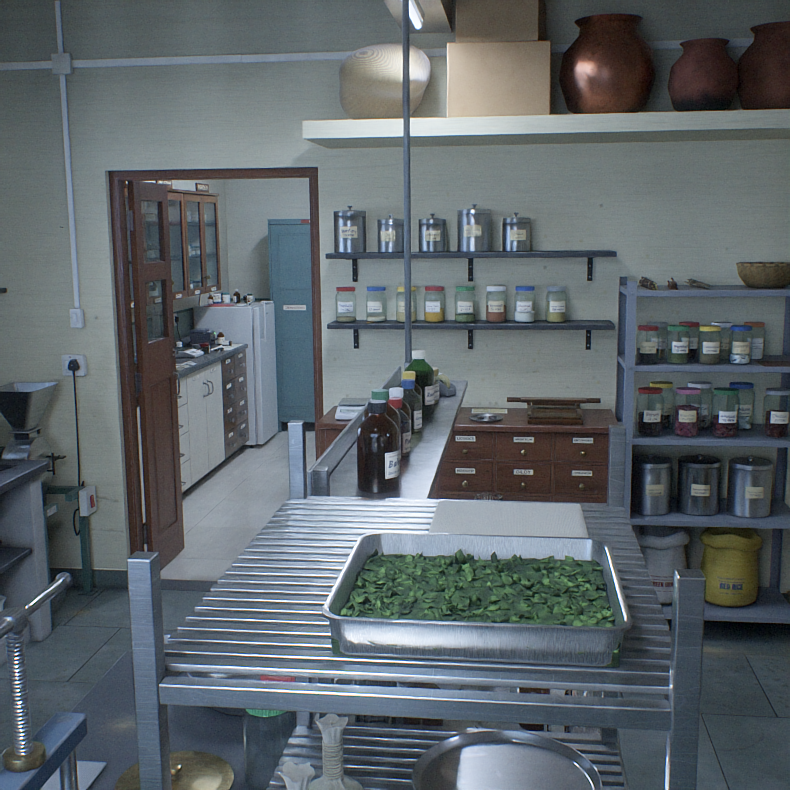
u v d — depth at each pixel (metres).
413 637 0.991
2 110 4.801
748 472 4.310
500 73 4.028
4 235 4.907
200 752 1.930
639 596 1.170
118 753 1.942
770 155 4.394
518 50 4.008
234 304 8.498
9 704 3.895
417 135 4.037
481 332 4.689
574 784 1.490
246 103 4.647
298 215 9.170
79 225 4.850
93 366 4.964
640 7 4.359
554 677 0.958
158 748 0.980
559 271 4.596
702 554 4.735
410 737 1.637
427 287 4.543
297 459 1.618
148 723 0.977
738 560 4.412
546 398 4.595
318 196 4.718
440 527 1.417
